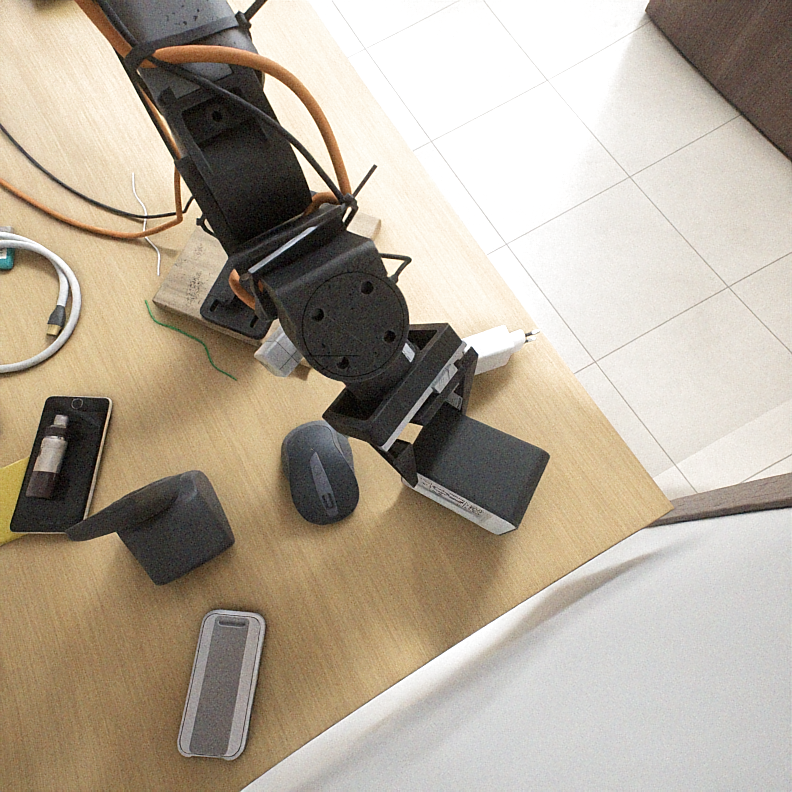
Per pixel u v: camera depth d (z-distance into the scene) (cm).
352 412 41.1
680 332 137.5
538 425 55.0
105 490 54.7
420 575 51.0
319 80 69.7
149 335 59.7
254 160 28.7
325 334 26.6
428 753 37.7
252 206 29.6
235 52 27.1
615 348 136.9
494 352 52.4
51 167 66.9
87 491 53.8
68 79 70.8
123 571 52.2
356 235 28.4
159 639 50.3
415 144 158.4
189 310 58.7
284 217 31.5
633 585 47.9
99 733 48.4
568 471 53.5
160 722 48.3
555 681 36.4
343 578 51.2
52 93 70.1
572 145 156.0
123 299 61.2
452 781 31.4
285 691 48.6
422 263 61.3
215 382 57.8
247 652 48.6
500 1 172.9
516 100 161.6
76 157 67.3
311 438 51.6
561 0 171.7
